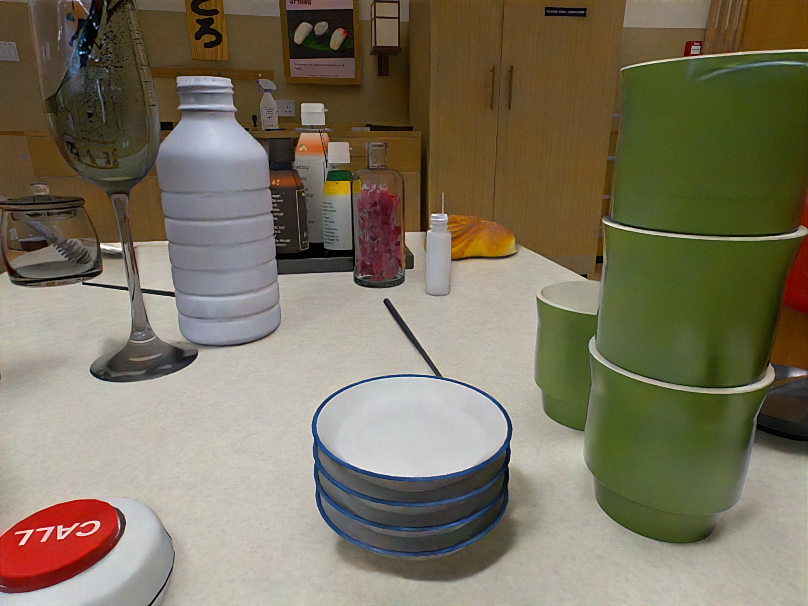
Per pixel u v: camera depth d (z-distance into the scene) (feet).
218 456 1.010
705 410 0.701
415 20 9.313
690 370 0.694
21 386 1.296
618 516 0.831
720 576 0.742
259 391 1.260
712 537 0.811
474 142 8.985
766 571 0.752
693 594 0.713
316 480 0.767
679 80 0.617
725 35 11.127
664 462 0.740
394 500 0.722
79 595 0.613
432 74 8.537
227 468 0.974
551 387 1.084
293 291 2.048
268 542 0.800
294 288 2.087
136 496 0.903
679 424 0.718
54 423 1.131
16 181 9.418
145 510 0.748
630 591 0.716
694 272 0.657
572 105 9.120
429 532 0.685
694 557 0.773
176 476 0.953
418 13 9.067
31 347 1.528
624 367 0.747
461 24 8.402
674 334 0.688
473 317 1.754
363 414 0.863
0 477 0.960
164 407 1.191
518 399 1.218
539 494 0.901
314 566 0.755
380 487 0.752
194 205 1.385
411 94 9.985
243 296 1.487
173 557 0.737
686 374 0.697
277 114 9.543
